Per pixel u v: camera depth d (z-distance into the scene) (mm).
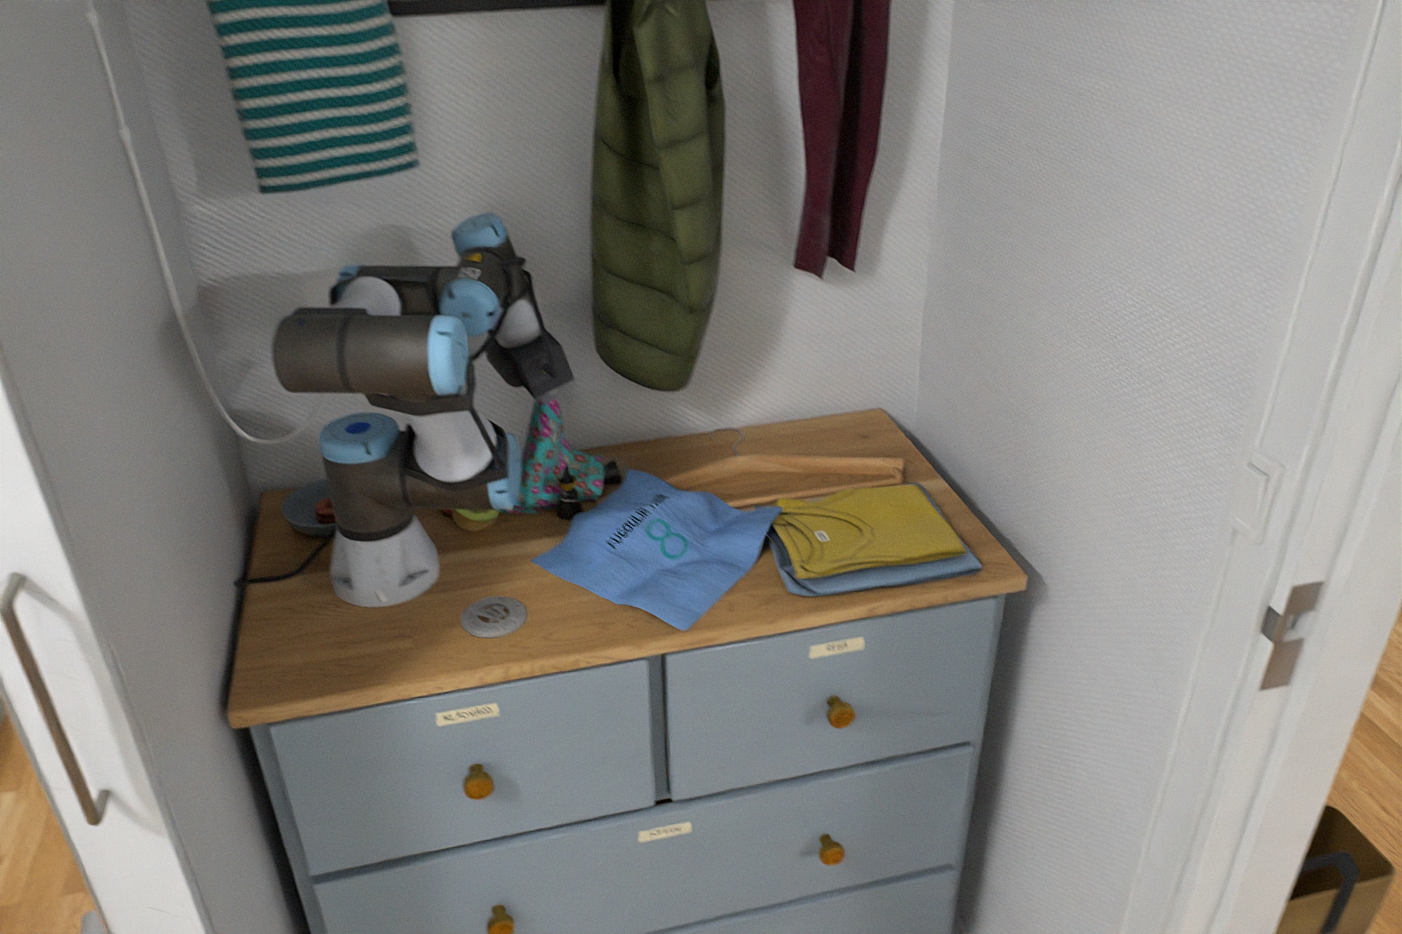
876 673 1377
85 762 904
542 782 1328
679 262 1412
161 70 1275
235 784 1216
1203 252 1060
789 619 1292
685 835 1437
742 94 1454
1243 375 1030
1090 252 1241
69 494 833
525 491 1463
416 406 1082
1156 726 1245
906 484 1502
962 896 1862
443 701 1231
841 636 1331
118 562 925
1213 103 1018
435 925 1404
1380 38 822
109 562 902
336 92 1240
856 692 1384
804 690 1360
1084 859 1445
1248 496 1013
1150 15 1086
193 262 1388
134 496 996
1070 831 1470
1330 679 1069
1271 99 949
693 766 1378
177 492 1148
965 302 1551
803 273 1604
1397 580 1020
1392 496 961
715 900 1516
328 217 1402
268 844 1337
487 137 1401
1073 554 1366
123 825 945
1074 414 1319
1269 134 957
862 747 1437
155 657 990
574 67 1386
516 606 1304
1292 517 987
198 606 1167
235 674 1217
